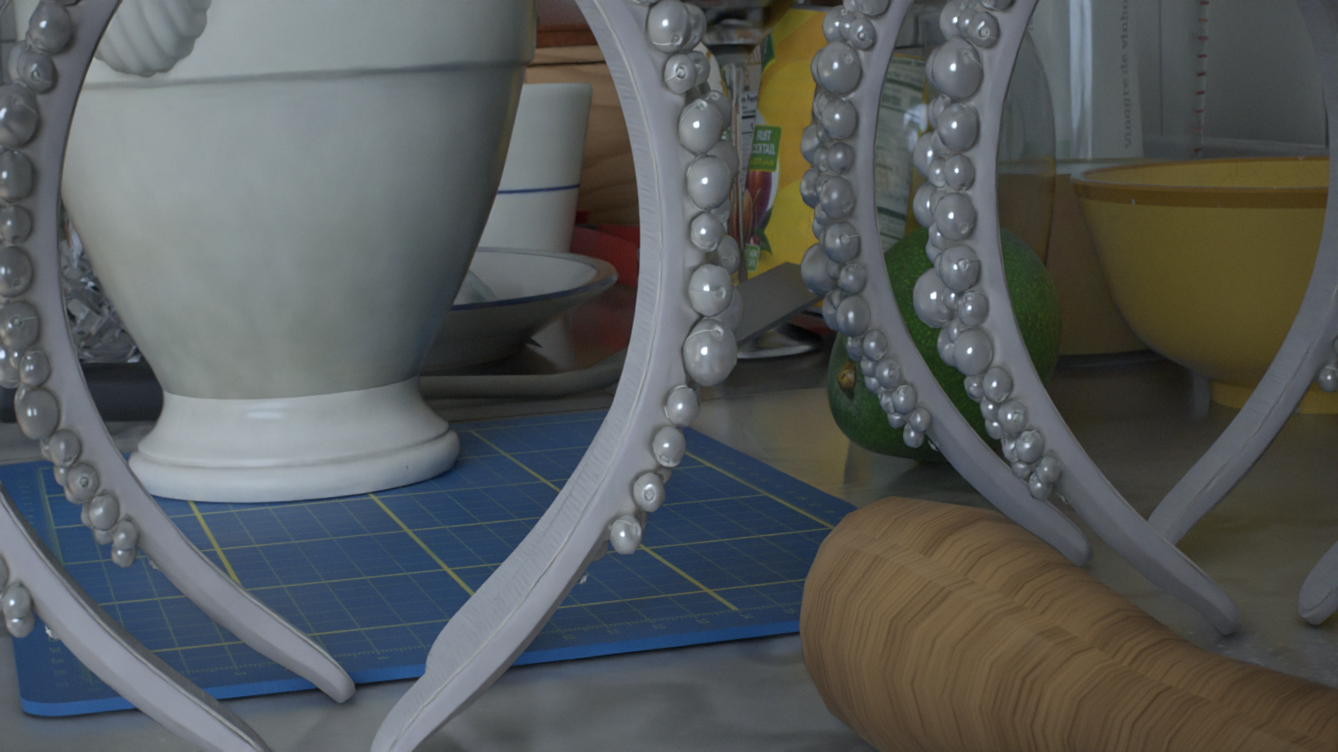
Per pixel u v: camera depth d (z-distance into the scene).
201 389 0.673
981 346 0.465
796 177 0.961
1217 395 0.789
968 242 0.465
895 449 0.678
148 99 0.630
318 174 0.637
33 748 0.441
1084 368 0.881
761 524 0.608
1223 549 0.571
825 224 0.537
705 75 0.477
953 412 0.541
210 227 0.640
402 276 0.665
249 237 0.640
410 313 0.675
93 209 0.656
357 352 0.669
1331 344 0.565
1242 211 0.718
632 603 0.529
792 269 0.905
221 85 0.625
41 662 0.493
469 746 0.436
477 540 0.602
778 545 0.582
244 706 0.467
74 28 0.431
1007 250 0.693
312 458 0.664
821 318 1.032
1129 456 0.699
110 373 0.800
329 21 0.625
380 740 0.418
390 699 0.469
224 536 0.618
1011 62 0.463
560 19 1.692
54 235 0.432
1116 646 0.354
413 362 0.693
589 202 1.322
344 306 0.658
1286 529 0.590
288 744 0.440
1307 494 0.632
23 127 0.426
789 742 0.431
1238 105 1.091
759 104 0.986
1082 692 0.353
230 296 0.649
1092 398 0.810
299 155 0.634
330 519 0.636
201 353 0.663
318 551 0.595
